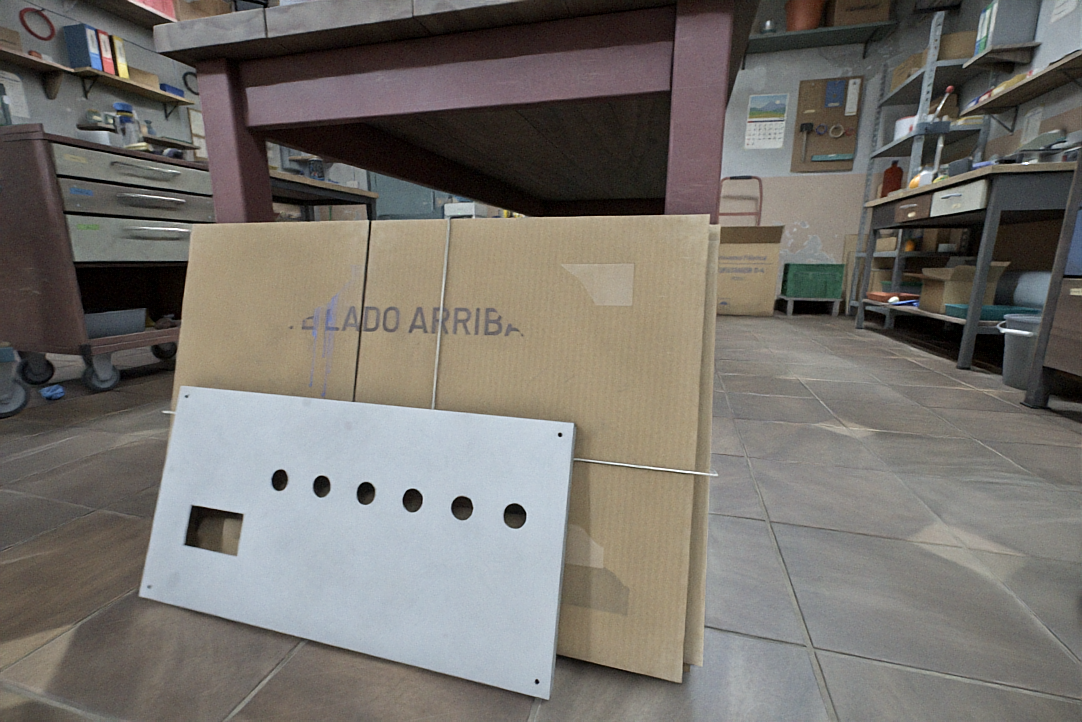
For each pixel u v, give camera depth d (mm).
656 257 534
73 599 637
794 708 486
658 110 928
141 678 518
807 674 526
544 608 502
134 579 677
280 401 625
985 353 2353
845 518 844
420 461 562
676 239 530
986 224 1889
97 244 1539
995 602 638
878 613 618
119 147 1592
